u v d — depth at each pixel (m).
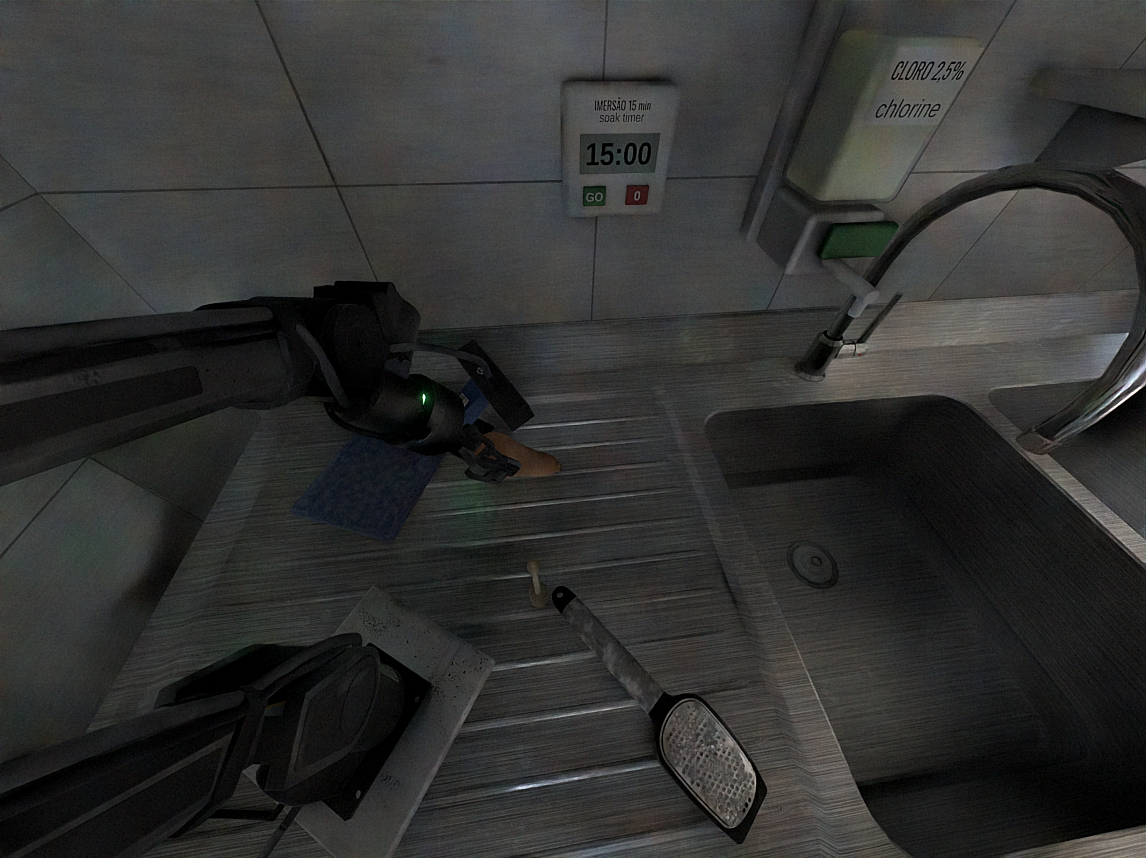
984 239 0.572
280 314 0.195
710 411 0.606
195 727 0.145
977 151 0.473
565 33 0.348
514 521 0.484
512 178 0.433
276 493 0.504
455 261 0.498
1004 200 0.527
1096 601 0.495
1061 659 0.532
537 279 0.532
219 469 0.578
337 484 0.501
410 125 0.385
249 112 0.363
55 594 0.378
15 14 0.302
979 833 0.341
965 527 0.643
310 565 0.443
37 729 0.358
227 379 0.170
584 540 0.469
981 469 0.615
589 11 0.339
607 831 0.309
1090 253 0.617
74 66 0.327
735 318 0.613
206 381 0.161
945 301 0.652
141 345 0.122
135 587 0.450
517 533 0.473
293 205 0.426
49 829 0.116
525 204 0.455
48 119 0.350
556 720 0.354
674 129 0.389
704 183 0.462
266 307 0.190
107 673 0.416
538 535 0.469
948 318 0.672
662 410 0.614
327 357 0.221
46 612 0.371
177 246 0.444
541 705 0.362
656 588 0.433
